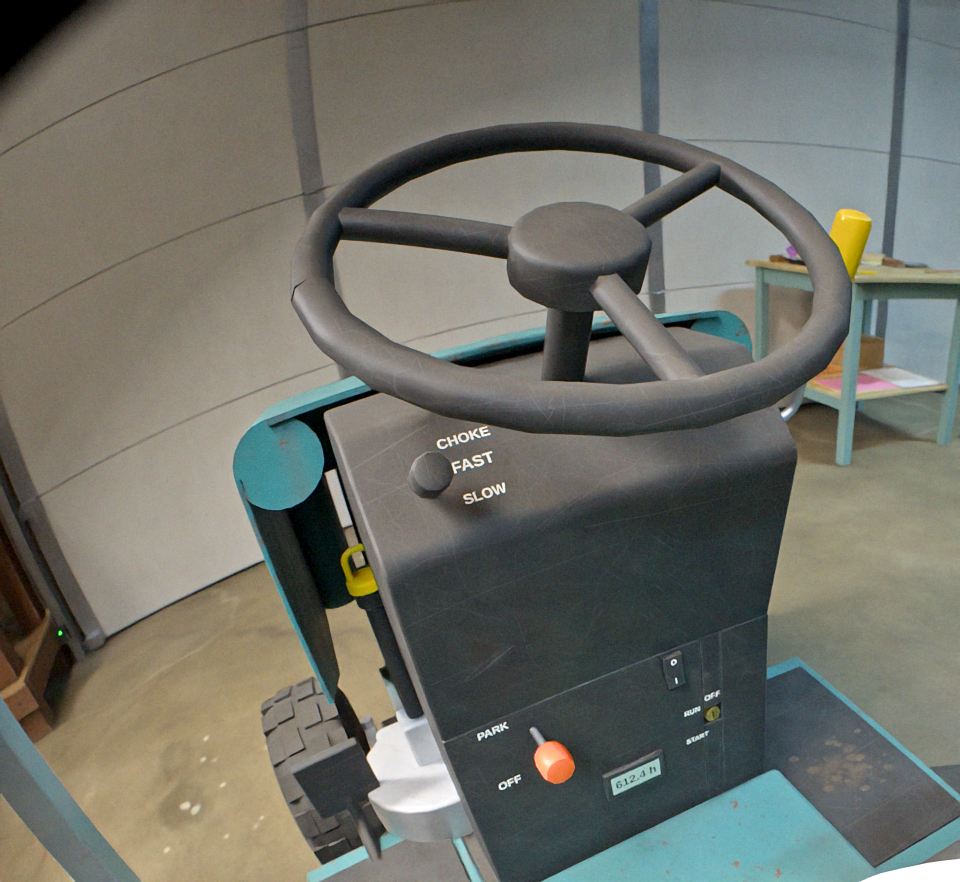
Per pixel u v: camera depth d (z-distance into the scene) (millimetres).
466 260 1854
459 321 1996
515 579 480
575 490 461
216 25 748
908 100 2108
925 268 2338
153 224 1137
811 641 1728
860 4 1667
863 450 2654
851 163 2254
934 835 877
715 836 790
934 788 925
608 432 310
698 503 523
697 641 664
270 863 1252
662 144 380
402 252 1713
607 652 603
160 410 1558
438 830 844
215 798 1369
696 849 777
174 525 1828
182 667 1725
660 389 305
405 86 1289
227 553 2019
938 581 1945
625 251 337
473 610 479
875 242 2599
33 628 1588
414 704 803
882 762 956
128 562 1784
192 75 843
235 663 1719
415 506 417
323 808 800
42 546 1519
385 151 1427
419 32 1159
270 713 978
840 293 368
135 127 853
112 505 1630
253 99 1040
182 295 1363
